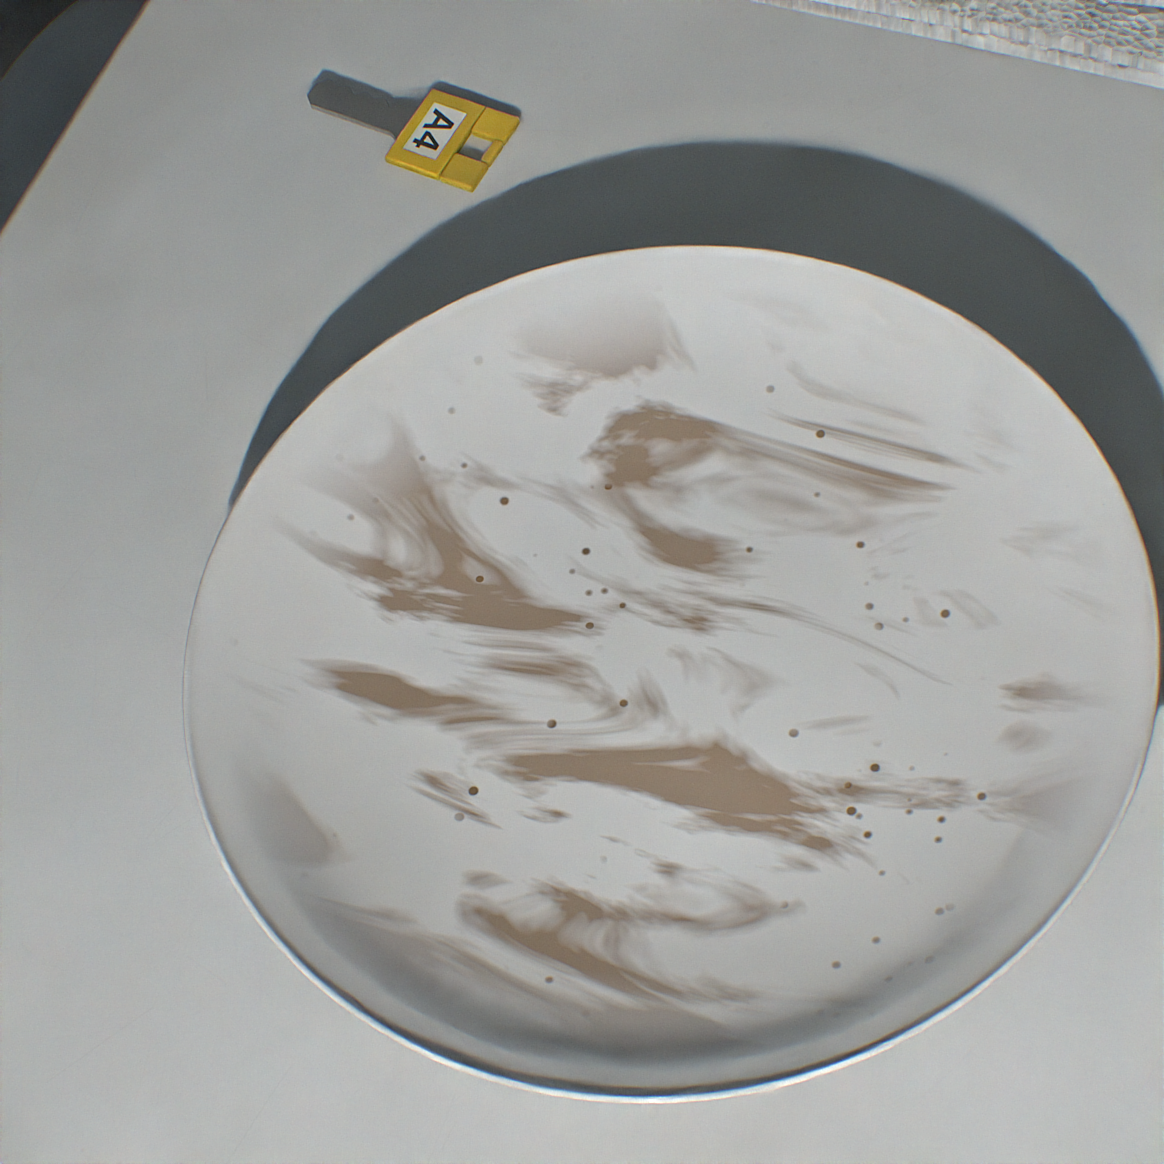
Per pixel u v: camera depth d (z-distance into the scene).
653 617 0.681
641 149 0.754
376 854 0.656
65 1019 0.656
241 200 0.761
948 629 0.669
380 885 0.652
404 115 0.766
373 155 0.763
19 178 1.252
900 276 0.726
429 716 0.675
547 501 0.699
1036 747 0.648
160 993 0.656
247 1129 0.638
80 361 0.742
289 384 0.731
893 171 0.741
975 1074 0.625
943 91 0.752
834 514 0.688
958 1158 0.617
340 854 0.656
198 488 0.720
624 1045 0.623
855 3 0.758
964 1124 0.620
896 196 0.738
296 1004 0.651
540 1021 0.629
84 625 0.705
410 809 0.663
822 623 0.675
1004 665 0.661
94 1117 0.644
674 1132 0.627
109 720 0.692
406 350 0.709
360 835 0.659
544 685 0.676
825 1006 0.622
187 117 0.777
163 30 0.793
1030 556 0.671
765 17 0.770
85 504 0.721
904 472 0.688
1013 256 0.725
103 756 0.687
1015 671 0.660
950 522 0.681
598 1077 0.615
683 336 0.710
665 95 0.761
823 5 0.764
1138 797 0.652
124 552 0.713
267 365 0.735
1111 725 0.642
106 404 0.735
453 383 0.709
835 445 0.695
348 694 0.677
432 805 0.664
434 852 0.657
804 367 0.703
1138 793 0.652
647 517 0.694
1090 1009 0.629
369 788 0.665
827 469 0.693
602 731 0.668
